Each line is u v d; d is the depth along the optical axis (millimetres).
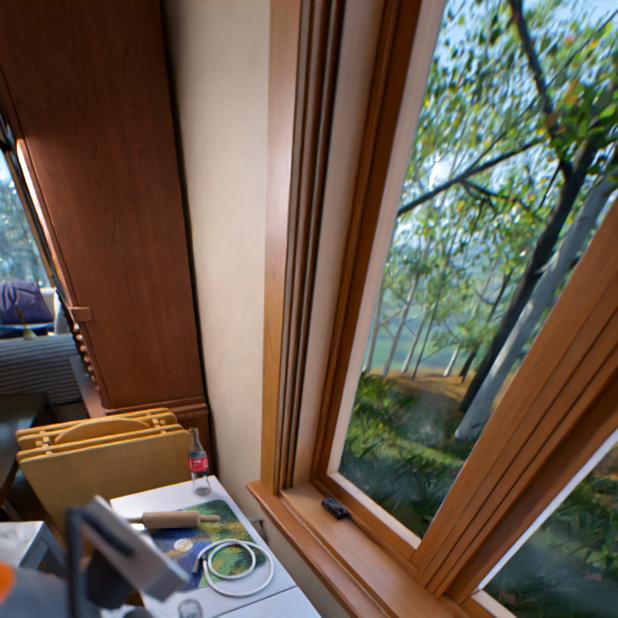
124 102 691
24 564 689
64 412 2121
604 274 331
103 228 801
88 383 1311
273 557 721
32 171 700
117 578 198
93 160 725
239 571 689
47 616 164
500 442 471
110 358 990
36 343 1863
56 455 856
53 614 167
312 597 987
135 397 1095
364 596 710
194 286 982
